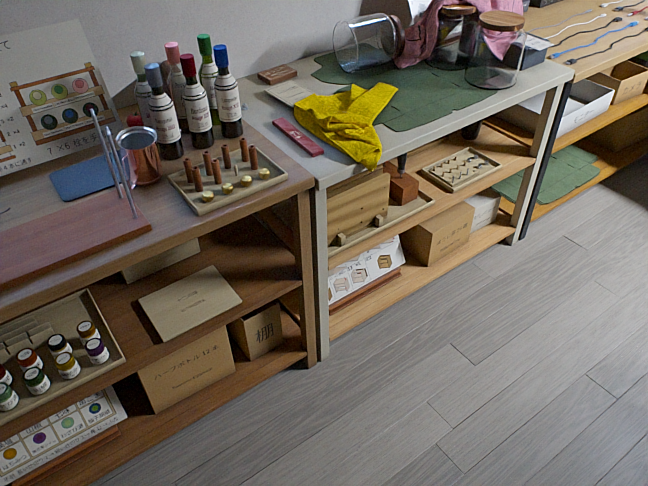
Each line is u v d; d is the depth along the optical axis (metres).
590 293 2.065
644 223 2.368
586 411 1.693
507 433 1.643
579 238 2.302
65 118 1.342
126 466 1.591
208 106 1.351
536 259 2.213
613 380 1.774
